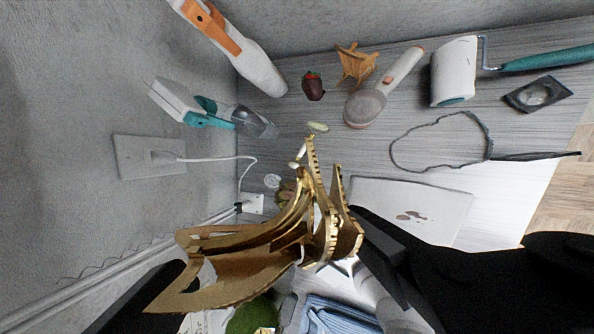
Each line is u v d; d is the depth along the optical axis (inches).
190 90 10.16
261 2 8.06
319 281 14.75
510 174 9.04
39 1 5.06
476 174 9.53
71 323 6.82
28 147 5.27
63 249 6.30
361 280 12.16
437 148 9.91
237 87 14.16
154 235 9.46
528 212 9.10
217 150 13.09
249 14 8.83
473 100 8.95
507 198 9.28
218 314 16.75
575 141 29.81
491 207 9.60
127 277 8.49
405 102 9.99
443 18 8.38
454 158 9.73
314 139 12.34
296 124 12.58
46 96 5.44
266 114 13.26
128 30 7.07
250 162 14.71
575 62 7.19
